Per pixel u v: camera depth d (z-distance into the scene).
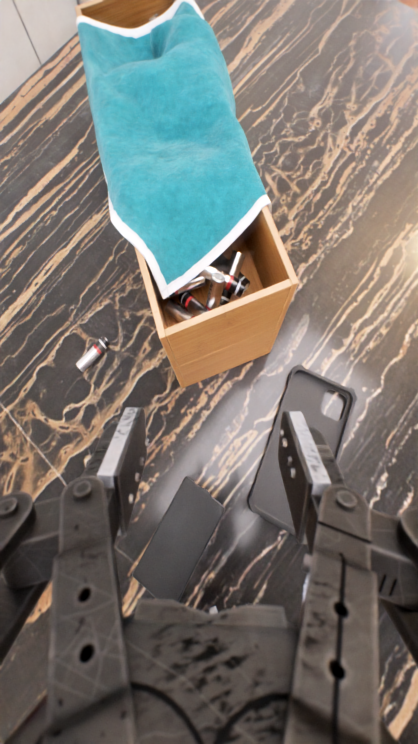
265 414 0.394
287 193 0.468
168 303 0.331
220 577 0.356
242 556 0.359
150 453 0.394
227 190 0.290
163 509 0.377
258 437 0.388
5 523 0.078
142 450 0.126
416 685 0.319
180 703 0.051
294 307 0.425
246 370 0.410
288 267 0.266
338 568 0.062
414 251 0.431
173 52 0.317
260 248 0.315
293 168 0.478
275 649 0.057
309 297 0.427
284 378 0.403
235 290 0.312
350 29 0.535
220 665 0.055
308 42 0.535
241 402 0.400
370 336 0.408
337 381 0.397
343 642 0.052
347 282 0.428
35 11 0.602
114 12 0.376
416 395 0.386
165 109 0.320
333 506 0.082
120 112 0.320
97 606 0.057
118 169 0.299
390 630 0.332
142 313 0.440
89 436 0.405
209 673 0.054
